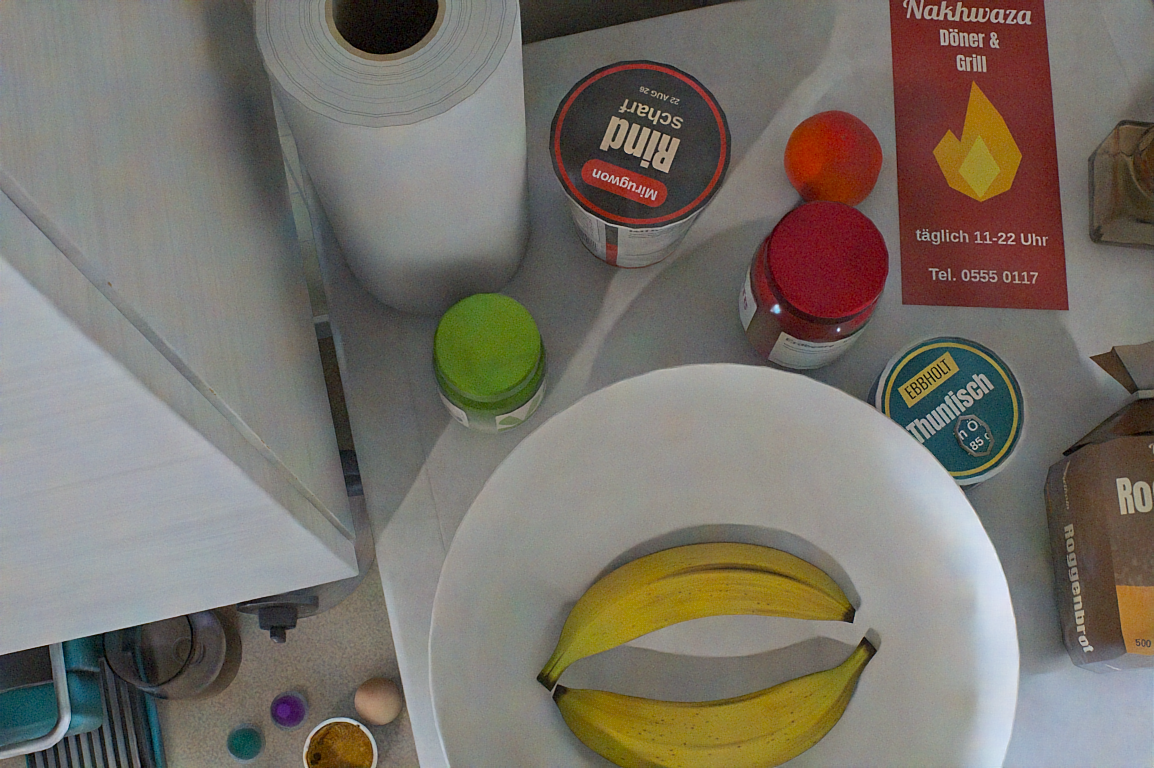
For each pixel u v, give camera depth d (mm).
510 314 731
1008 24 867
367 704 1229
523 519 720
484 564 702
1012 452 758
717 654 761
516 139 666
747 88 855
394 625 771
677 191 724
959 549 692
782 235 726
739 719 719
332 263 824
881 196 837
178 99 507
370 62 575
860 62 860
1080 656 734
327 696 1285
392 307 818
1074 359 811
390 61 575
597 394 691
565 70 857
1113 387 807
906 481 705
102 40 396
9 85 293
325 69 574
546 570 744
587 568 758
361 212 667
